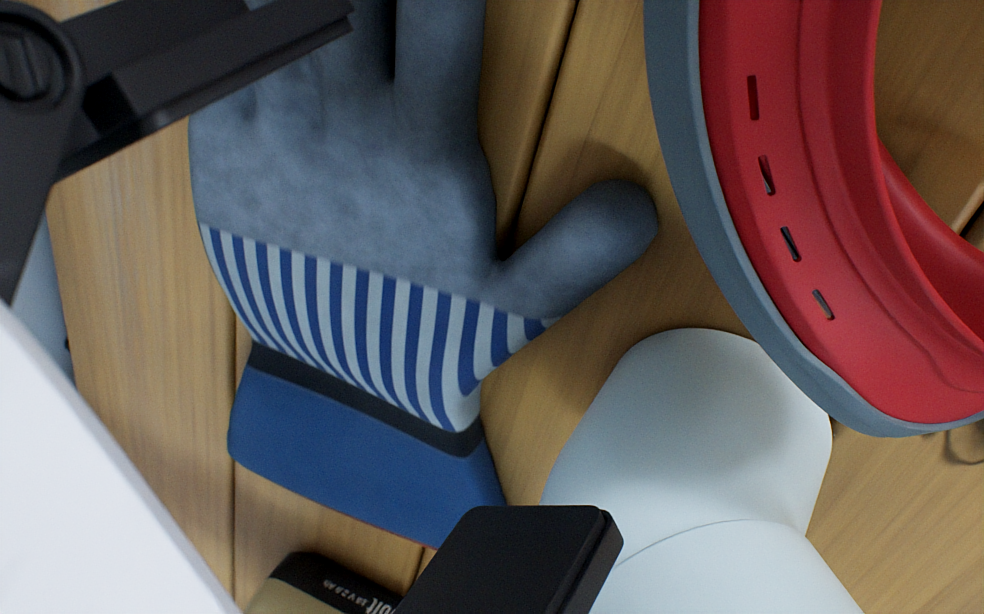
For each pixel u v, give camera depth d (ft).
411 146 0.737
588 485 0.649
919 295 0.441
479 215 0.770
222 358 1.184
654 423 0.674
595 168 0.742
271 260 0.895
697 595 0.544
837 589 0.571
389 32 0.728
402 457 1.010
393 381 0.901
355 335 0.891
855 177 0.408
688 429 0.664
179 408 1.317
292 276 0.892
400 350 0.872
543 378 0.908
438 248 0.802
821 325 0.465
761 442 0.673
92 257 1.205
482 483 0.984
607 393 0.751
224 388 1.224
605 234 0.678
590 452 0.678
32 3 0.978
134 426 1.421
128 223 1.119
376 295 0.858
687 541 0.575
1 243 0.258
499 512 0.516
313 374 1.032
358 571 1.322
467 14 0.663
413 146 0.735
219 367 1.200
